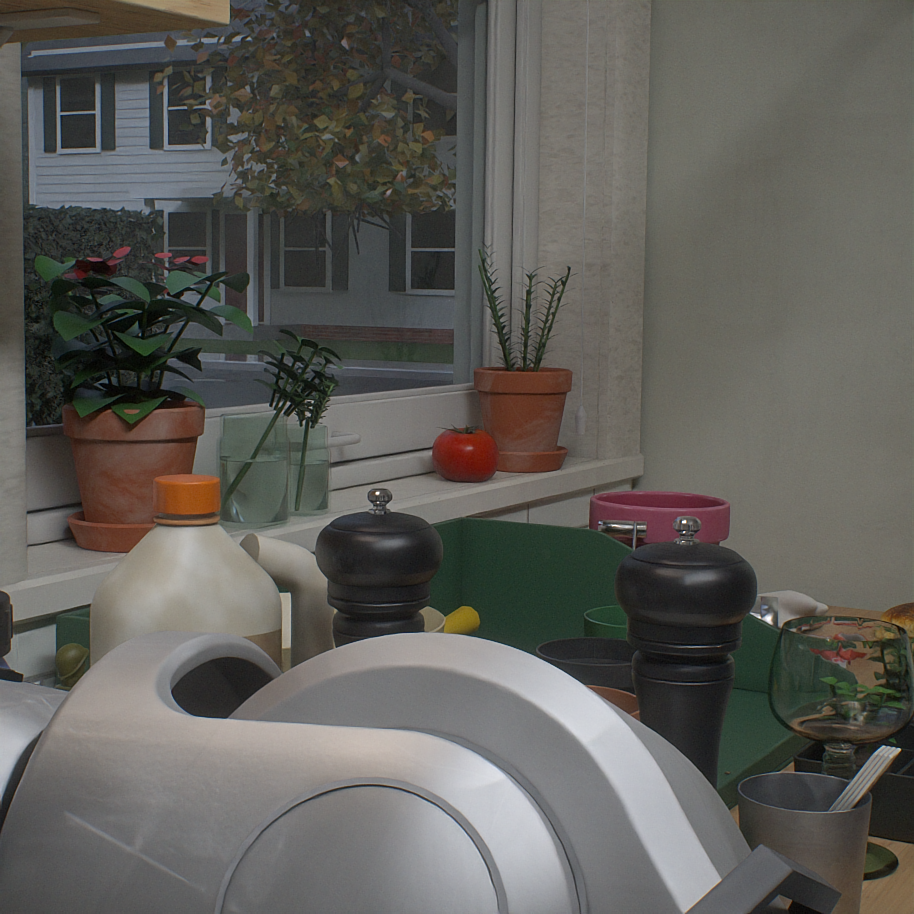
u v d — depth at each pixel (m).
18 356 1.088
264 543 0.860
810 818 0.887
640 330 1.915
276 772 0.155
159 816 0.155
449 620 1.424
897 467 1.809
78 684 0.171
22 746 0.171
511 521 1.535
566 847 0.151
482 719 0.157
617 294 1.866
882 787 1.065
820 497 1.855
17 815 0.160
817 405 1.848
